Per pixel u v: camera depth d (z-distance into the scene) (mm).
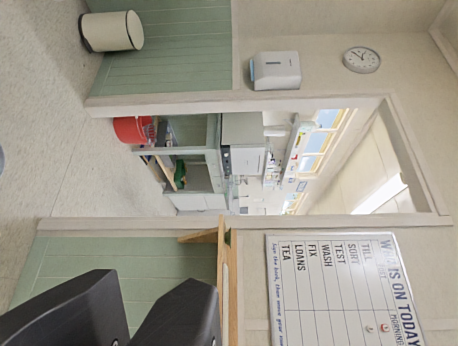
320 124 2751
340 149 3368
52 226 1262
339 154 3480
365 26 1864
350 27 1873
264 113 2745
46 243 1230
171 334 84
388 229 1180
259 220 1221
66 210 1494
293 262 1119
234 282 1090
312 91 1617
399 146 1447
